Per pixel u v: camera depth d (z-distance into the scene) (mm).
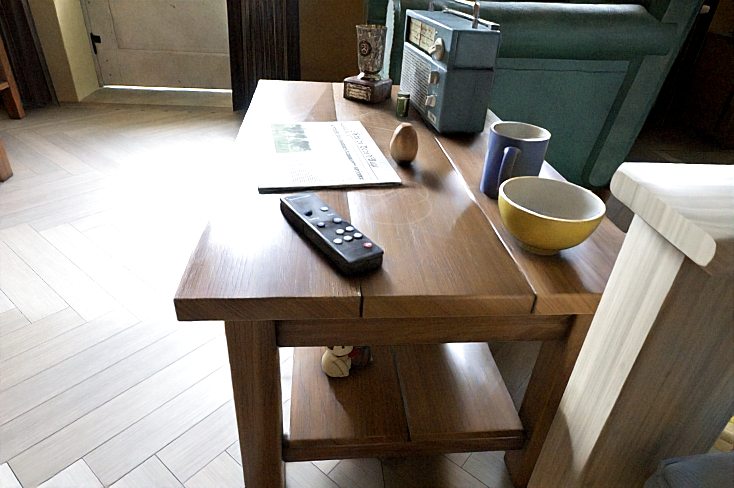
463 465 790
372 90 1065
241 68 2217
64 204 1452
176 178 1659
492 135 661
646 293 335
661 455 453
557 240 526
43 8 2110
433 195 690
